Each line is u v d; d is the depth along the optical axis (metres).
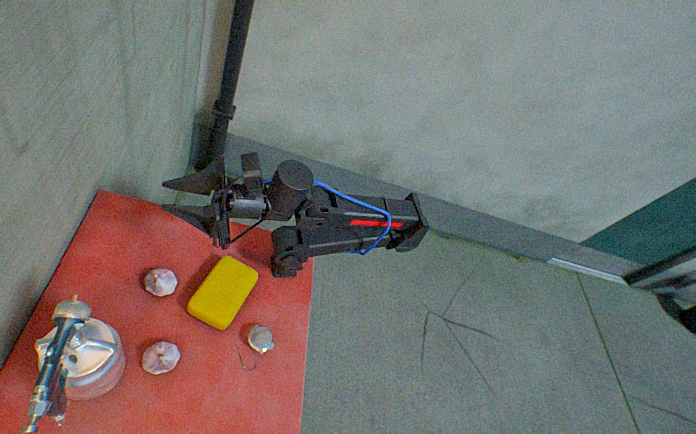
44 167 0.559
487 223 2.625
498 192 2.356
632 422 2.496
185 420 0.647
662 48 1.589
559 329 2.693
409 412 1.908
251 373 0.730
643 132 1.953
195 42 1.443
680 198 2.473
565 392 2.400
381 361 1.997
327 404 1.767
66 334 0.437
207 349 0.721
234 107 1.838
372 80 1.727
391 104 1.833
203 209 0.569
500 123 1.916
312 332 1.928
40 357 0.495
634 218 2.657
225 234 0.576
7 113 0.445
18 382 0.589
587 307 2.961
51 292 0.669
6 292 0.548
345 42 1.581
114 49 0.701
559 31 1.532
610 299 3.144
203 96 1.809
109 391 0.627
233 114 1.811
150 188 1.320
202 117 1.911
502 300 2.615
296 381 0.756
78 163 0.672
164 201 1.682
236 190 0.600
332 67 1.676
